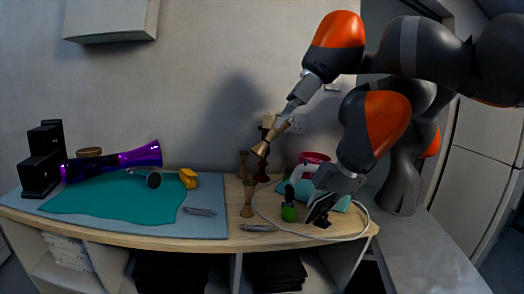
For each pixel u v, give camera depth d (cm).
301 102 44.5
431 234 60.8
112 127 77.1
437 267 43.1
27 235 47.4
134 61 71.5
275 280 61.1
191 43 73.4
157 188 66.6
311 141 92.6
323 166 46.8
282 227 55.0
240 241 48.1
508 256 86.6
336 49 41.6
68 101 70.0
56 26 58.8
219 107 82.3
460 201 96.7
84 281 51.8
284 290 64.1
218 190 71.2
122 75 72.1
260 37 76.6
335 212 62.9
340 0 75.7
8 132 65.3
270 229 53.8
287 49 79.5
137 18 54.6
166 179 74.4
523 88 11.5
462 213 93.1
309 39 79.5
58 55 63.1
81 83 69.3
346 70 49.1
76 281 50.3
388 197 82.3
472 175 89.5
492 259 94.5
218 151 87.3
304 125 88.9
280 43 78.4
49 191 48.8
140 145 81.3
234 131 86.0
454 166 106.0
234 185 78.8
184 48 73.5
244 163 85.2
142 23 55.4
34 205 40.7
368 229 53.6
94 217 45.0
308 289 65.6
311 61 44.2
